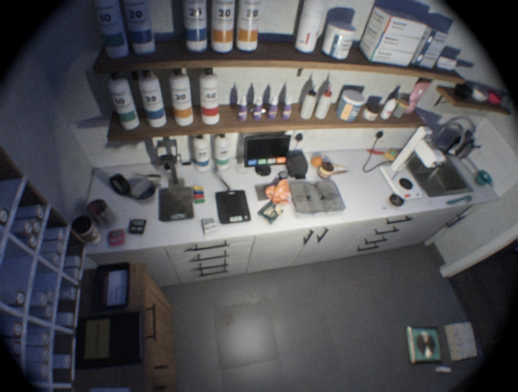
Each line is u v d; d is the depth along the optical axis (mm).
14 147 734
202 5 774
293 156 1496
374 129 1569
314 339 1858
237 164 1549
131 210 1287
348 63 989
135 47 841
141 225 1224
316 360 1774
